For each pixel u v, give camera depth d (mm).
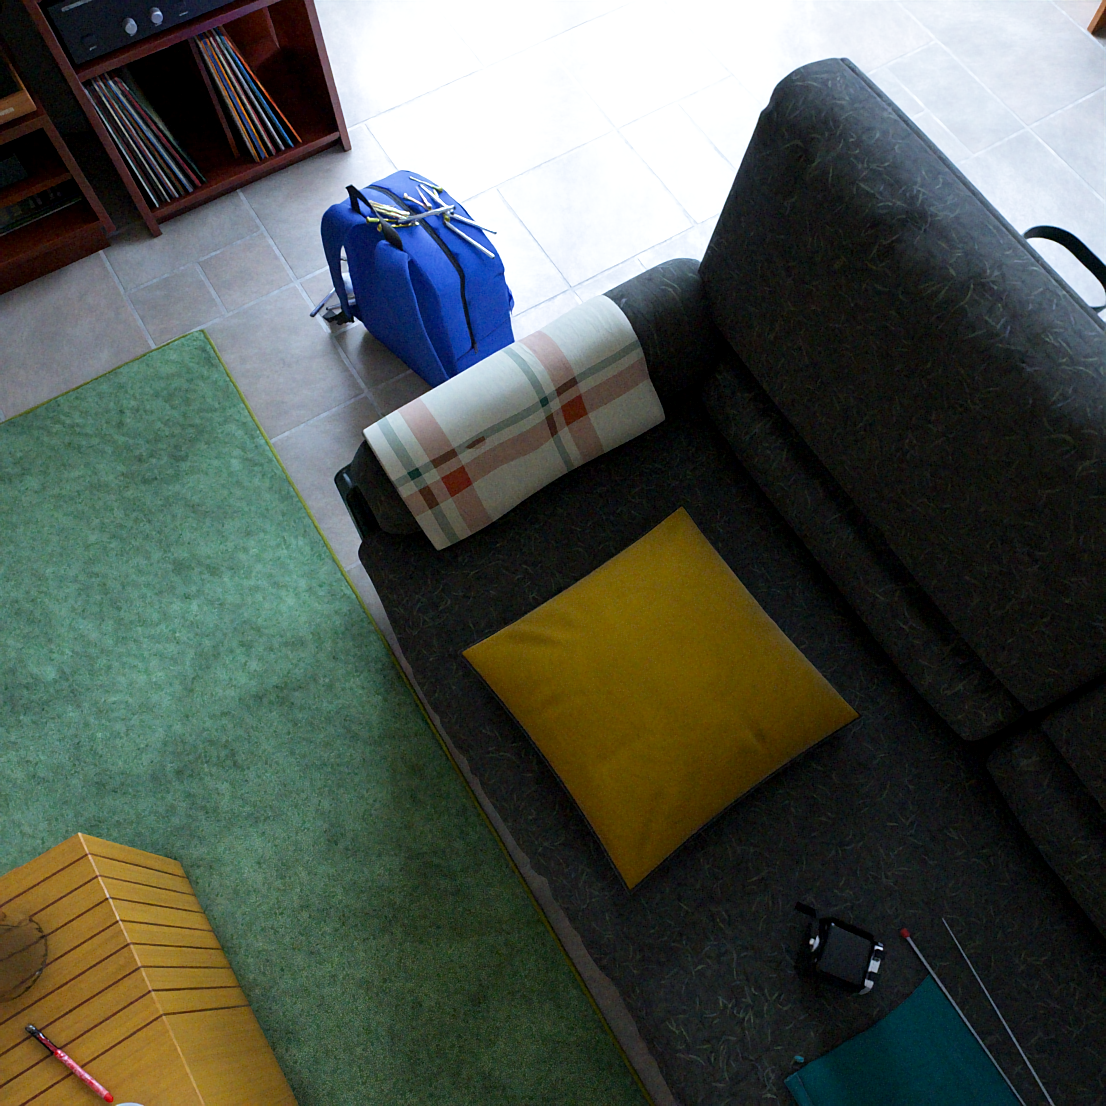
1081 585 1038
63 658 1814
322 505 1942
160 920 1442
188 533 1907
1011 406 1017
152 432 1991
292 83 2266
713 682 1278
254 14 2260
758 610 1348
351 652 1819
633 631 1302
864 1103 1200
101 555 1890
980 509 1104
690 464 1524
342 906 1657
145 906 1417
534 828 1336
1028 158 2263
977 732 1289
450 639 1421
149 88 2261
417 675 1439
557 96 2332
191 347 2061
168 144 2031
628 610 1316
